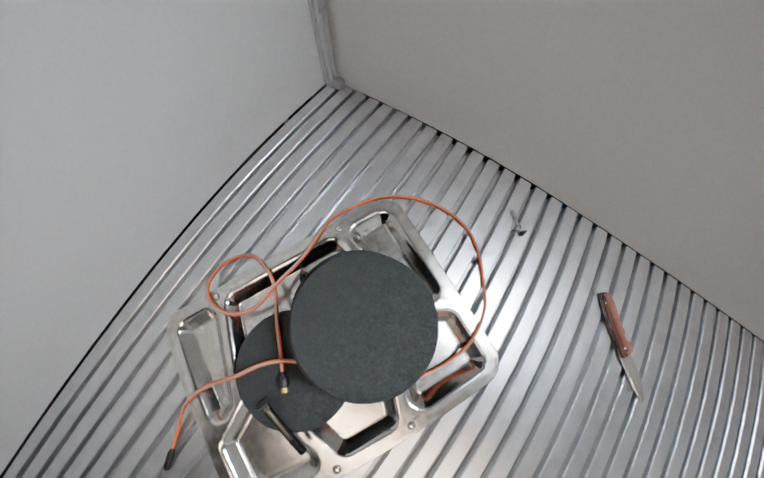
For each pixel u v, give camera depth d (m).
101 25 0.164
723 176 0.202
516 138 0.347
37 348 0.237
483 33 0.255
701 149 0.201
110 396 0.287
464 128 0.394
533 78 0.263
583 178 0.325
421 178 0.400
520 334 0.320
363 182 0.398
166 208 0.326
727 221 0.228
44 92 0.156
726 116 0.168
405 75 0.372
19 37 0.126
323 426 0.280
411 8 0.275
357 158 0.413
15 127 0.149
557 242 0.364
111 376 0.303
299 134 0.432
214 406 0.283
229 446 0.266
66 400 0.281
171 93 0.250
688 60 0.161
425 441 0.279
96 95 0.189
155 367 0.303
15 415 0.235
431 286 0.334
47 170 0.183
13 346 0.211
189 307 0.316
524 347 0.325
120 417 0.278
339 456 0.259
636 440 0.271
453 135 0.422
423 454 0.273
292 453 0.272
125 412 0.282
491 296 0.338
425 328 0.234
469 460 0.271
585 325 0.321
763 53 0.126
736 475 0.236
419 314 0.239
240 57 0.296
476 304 0.346
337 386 0.201
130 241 0.298
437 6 0.257
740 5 0.118
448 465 0.268
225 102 0.318
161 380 0.298
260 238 0.376
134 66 0.204
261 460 0.268
